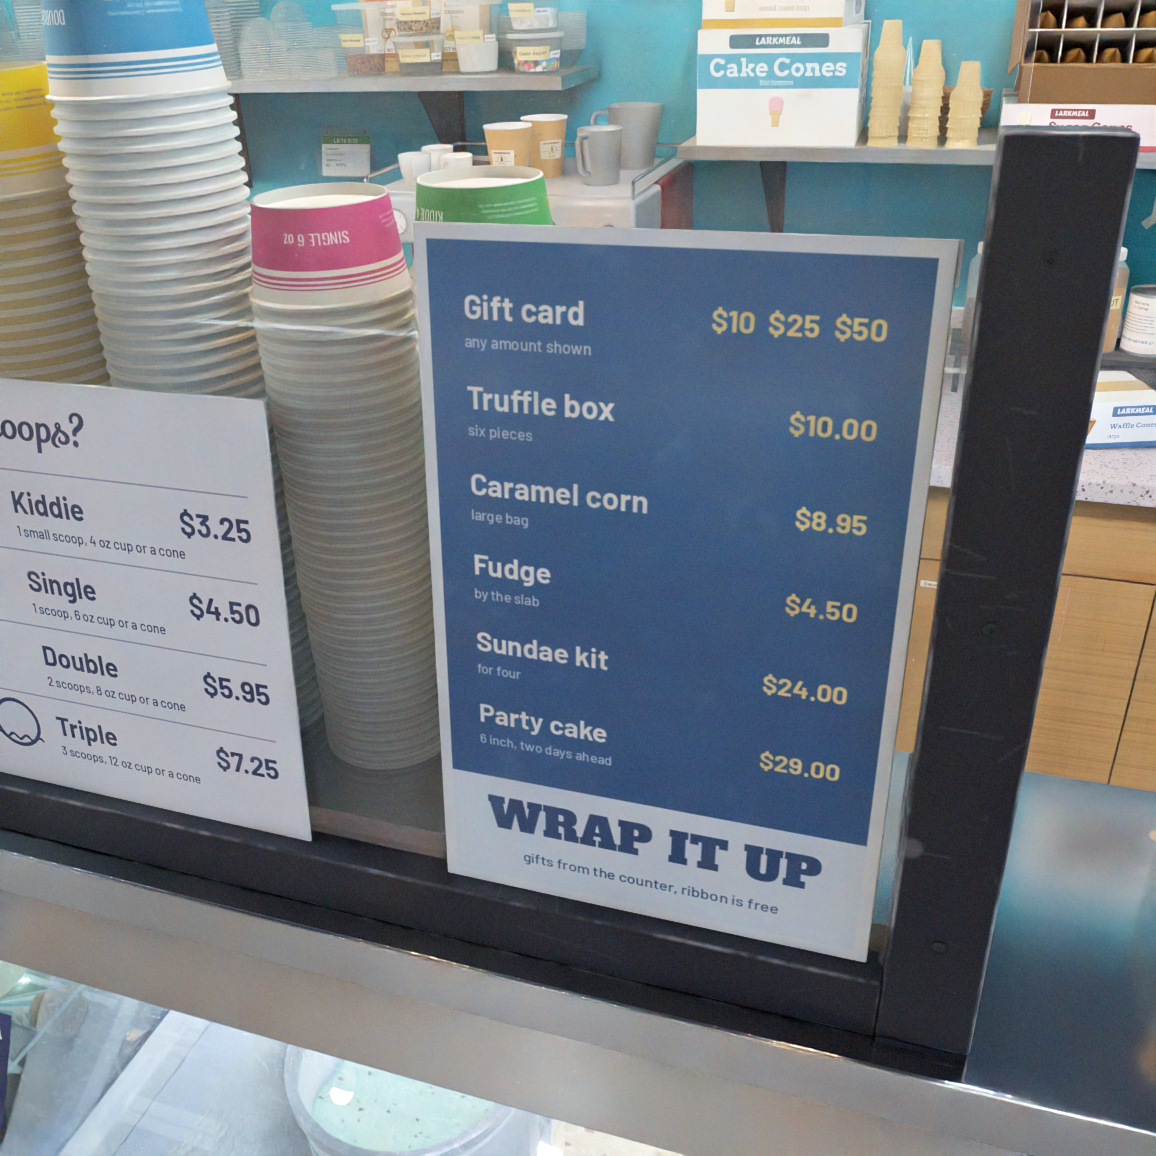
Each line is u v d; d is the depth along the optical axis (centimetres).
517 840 55.1
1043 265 36.5
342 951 59.0
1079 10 194.2
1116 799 65.6
